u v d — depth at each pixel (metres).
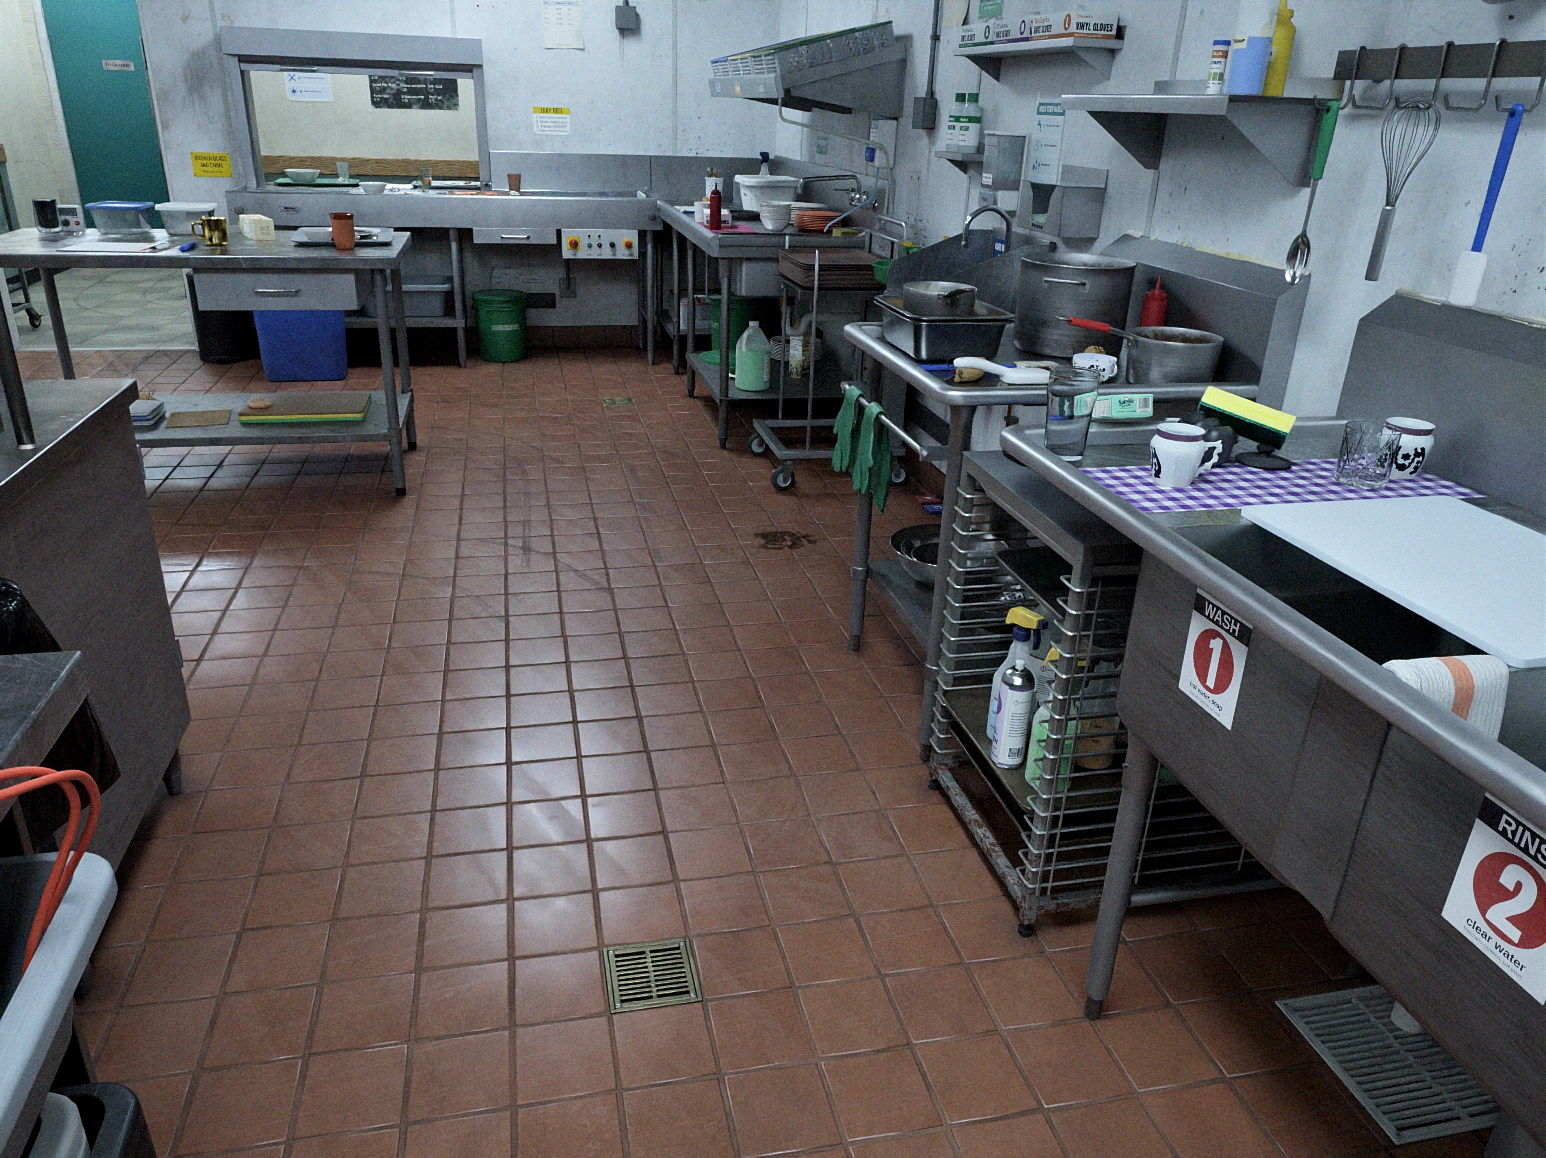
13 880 1.080
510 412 5.390
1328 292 2.225
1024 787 2.104
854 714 2.825
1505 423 1.763
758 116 6.565
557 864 2.233
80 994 1.865
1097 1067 1.804
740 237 4.568
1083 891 2.095
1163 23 2.724
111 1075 1.723
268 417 4.170
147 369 5.940
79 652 1.093
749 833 2.349
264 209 5.679
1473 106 1.869
